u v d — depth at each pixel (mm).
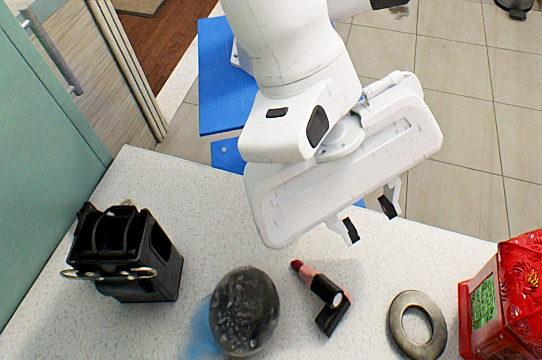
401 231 496
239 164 1487
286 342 419
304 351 413
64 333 431
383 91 385
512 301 315
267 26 310
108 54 1208
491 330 348
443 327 414
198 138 1589
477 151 1505
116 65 1253
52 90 456
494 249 477
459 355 406
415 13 2106
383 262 471
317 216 360
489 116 1618
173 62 1904
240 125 778
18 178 426
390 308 428
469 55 1870
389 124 372
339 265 470
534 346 317
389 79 384
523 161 1468
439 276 458
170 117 1664
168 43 2003
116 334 429
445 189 1401
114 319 439
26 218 445
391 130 376
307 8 317
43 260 480
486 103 1665
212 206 528
